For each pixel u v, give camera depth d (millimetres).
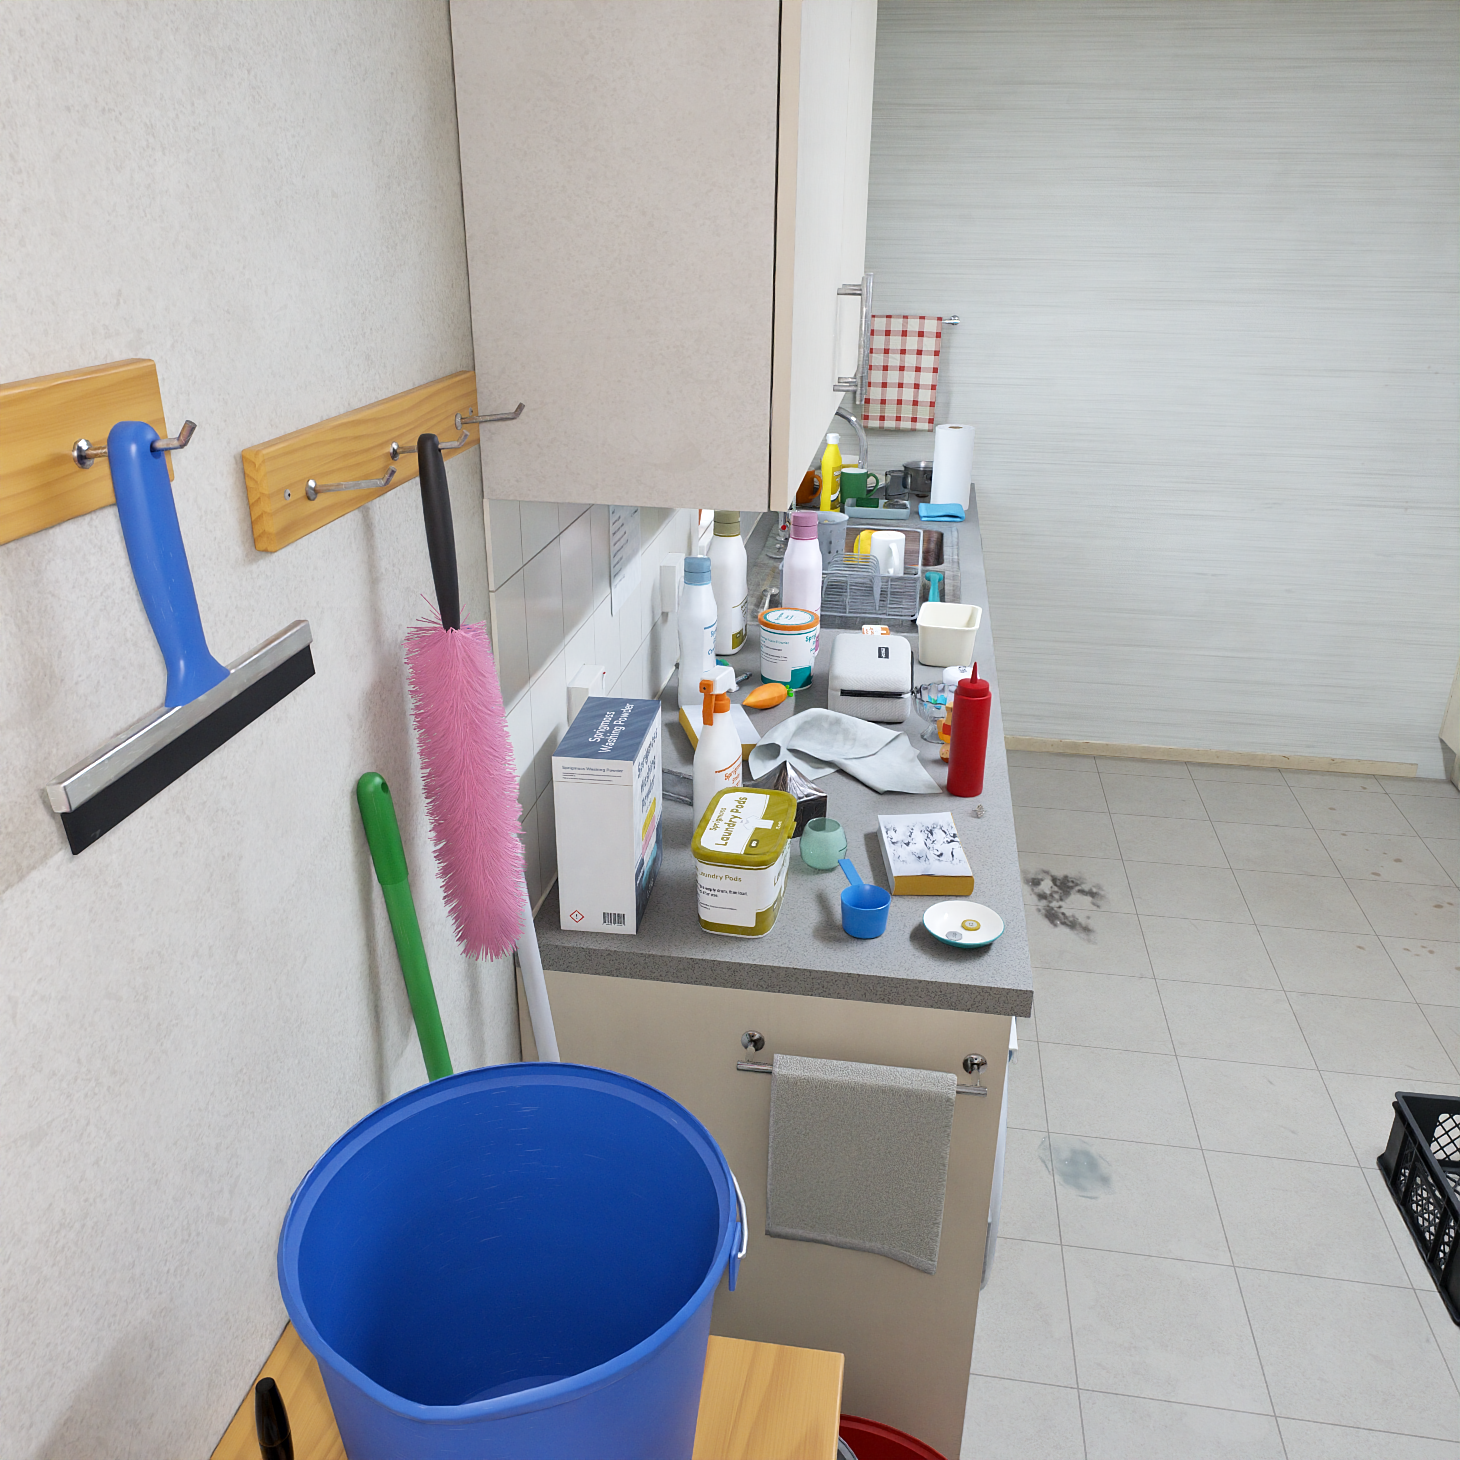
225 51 786
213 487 806
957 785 1886
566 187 1169
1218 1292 2175
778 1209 1529
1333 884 3476
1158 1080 2694
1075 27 3452
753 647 2505
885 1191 1486
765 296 1180
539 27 1119
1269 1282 2196
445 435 1142
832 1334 1689
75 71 653
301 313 903
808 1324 1689
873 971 1463
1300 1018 2905
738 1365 958
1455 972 3087
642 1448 708
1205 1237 2289
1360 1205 2367
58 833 681
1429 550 3848
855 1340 1687
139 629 739
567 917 1530
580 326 1216
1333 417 3741
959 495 3593
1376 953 3160
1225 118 3483
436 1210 867
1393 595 3917
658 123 1135
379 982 1126
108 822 619
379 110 1004
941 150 3620
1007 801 1880
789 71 1104
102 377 663
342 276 961
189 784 803
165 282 741
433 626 1122
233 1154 891
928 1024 1472
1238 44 3411
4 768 637
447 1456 653
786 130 1123
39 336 640
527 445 1271
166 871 784
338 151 941
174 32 733
